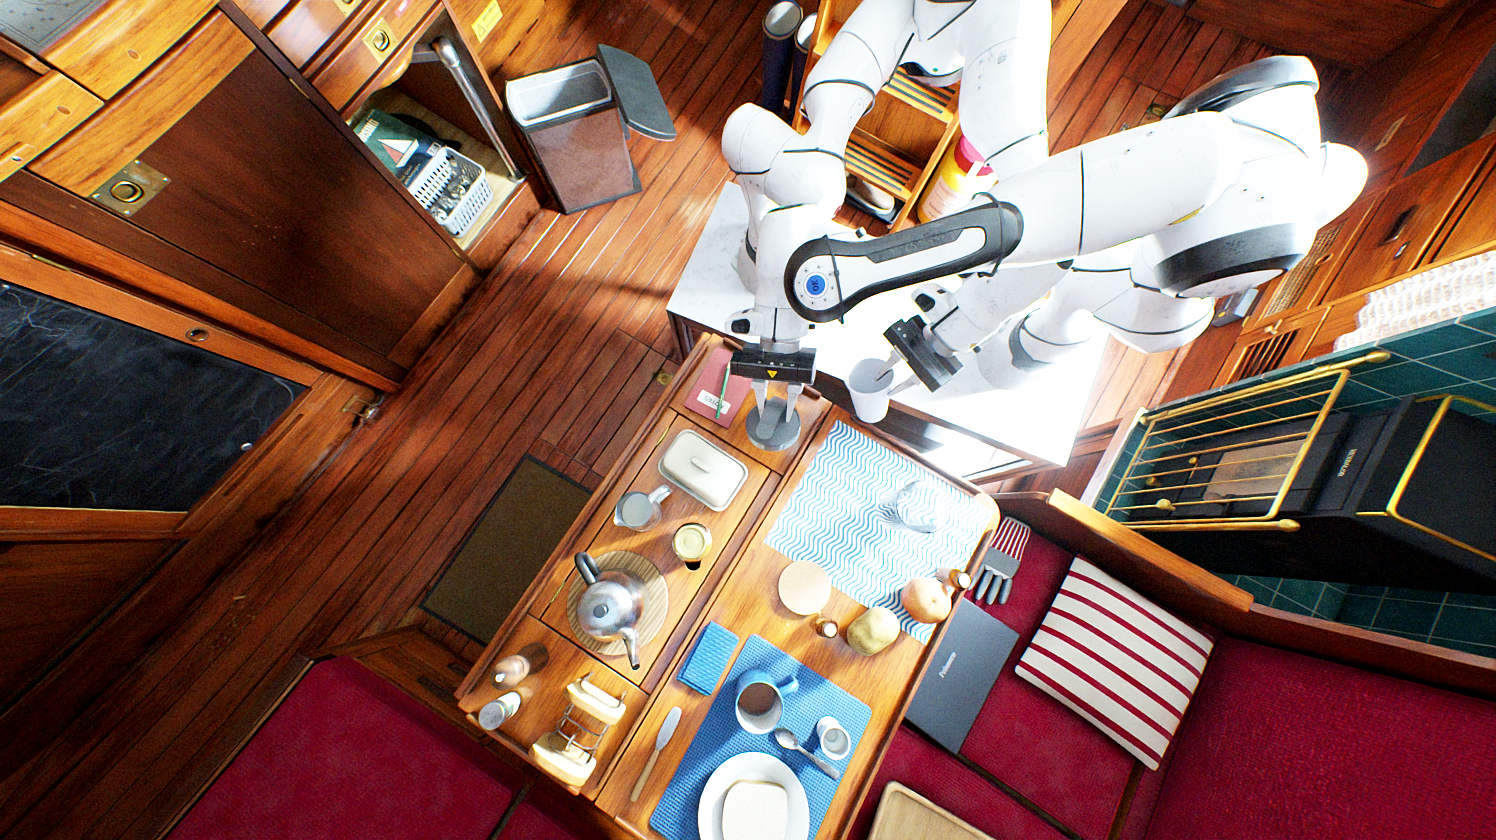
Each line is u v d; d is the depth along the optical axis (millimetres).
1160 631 1126
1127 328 829
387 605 1622
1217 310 1838
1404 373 924
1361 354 925
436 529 1669
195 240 1111
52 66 903
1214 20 2077
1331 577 1030
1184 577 1057
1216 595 1053
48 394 1089
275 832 1106
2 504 1141
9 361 1029
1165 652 1113
